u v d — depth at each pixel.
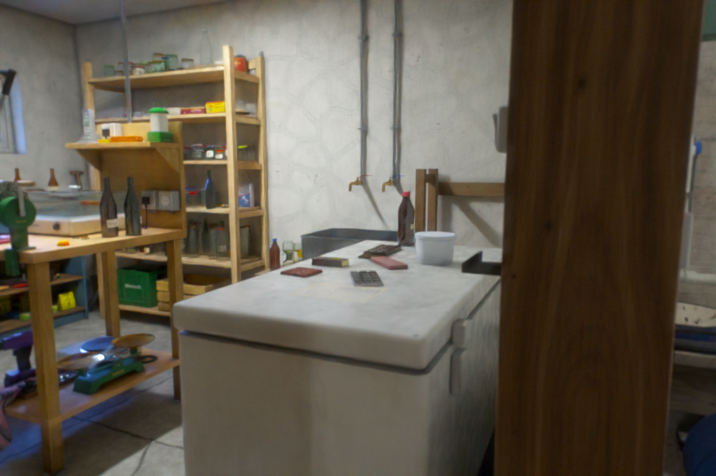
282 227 3.641
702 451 1.140
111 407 2.516
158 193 2.458
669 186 0.663
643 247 0.683
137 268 4.104
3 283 3.512
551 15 0.694
